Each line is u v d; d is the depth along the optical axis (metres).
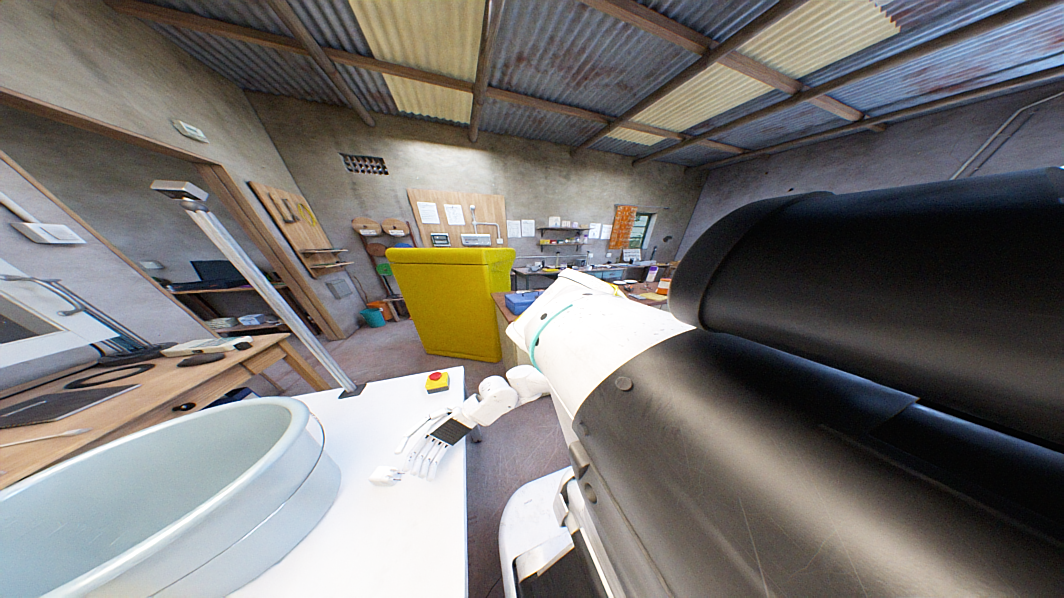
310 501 0.333
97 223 1.772
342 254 2.459
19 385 0.637
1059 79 1.466
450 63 1.396
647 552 0.051
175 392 0.609
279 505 0.288
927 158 1.933
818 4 1.010
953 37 1.073
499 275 1.584
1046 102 1.524
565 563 0.322
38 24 0.812
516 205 2.806
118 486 0.283
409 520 0.358
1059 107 1.495
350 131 1.964
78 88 0.874
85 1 0.944
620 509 0.060
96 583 0.168
